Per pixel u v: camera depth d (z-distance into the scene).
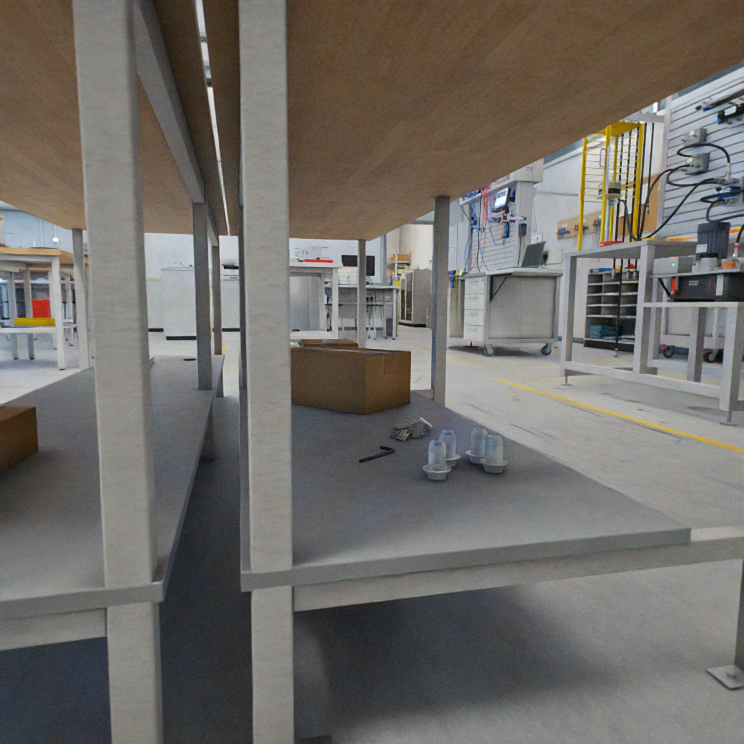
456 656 0.754
